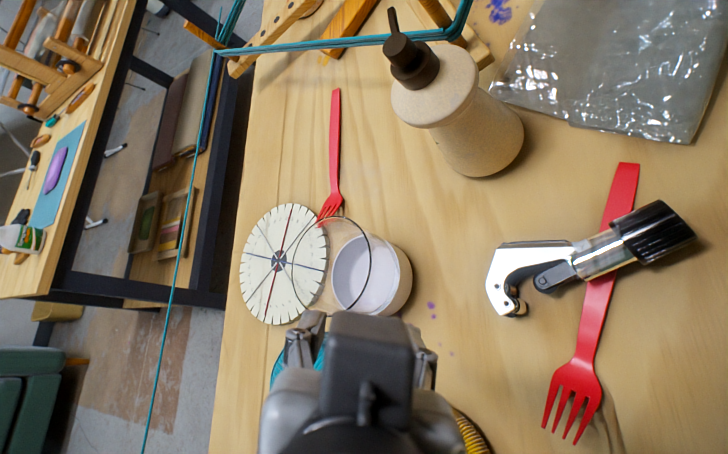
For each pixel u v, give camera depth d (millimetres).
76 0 1459
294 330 181
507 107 345
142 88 3283
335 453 78
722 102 276
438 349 346
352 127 504
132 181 2828
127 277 1966
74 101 1526
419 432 101
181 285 1629
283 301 470
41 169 1589
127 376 2033
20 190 1715
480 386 315
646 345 261
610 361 270
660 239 247
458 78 274
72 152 1355
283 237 503
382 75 500
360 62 535
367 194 453
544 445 278
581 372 275
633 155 299
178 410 1686
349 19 544
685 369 246
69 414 2300
